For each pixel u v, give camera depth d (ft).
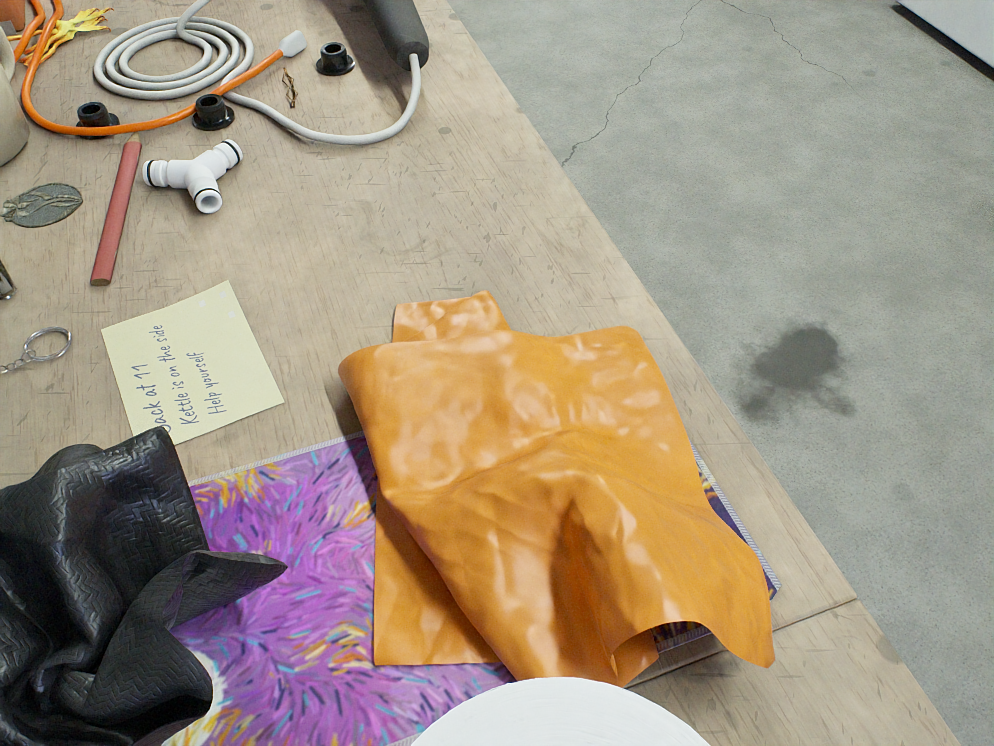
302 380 1.465
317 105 2.029
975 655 4.111
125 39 2.226
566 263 1.653
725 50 7.869
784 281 5.837
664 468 1.312
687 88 7.452
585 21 8.260
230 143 1.837
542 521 1.142
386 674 1.122
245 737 1.072
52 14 2.344
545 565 1.136
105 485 1.041
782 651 1.142
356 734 1.072
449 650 1.134
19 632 1.019
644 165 6.724
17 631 1.017
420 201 1.784
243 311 1.577
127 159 1.861
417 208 1.769
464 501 1.167
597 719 0.765
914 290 5.764
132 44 2.189
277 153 1.903
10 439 1.390
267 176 1.848
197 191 1.734
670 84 7.498
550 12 8.388
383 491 1.264
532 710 0.771
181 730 1.078
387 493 1.259
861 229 6.185
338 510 1.287
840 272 5.890
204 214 1.765
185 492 1.120
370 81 2.096
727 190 6.503
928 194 6.442
